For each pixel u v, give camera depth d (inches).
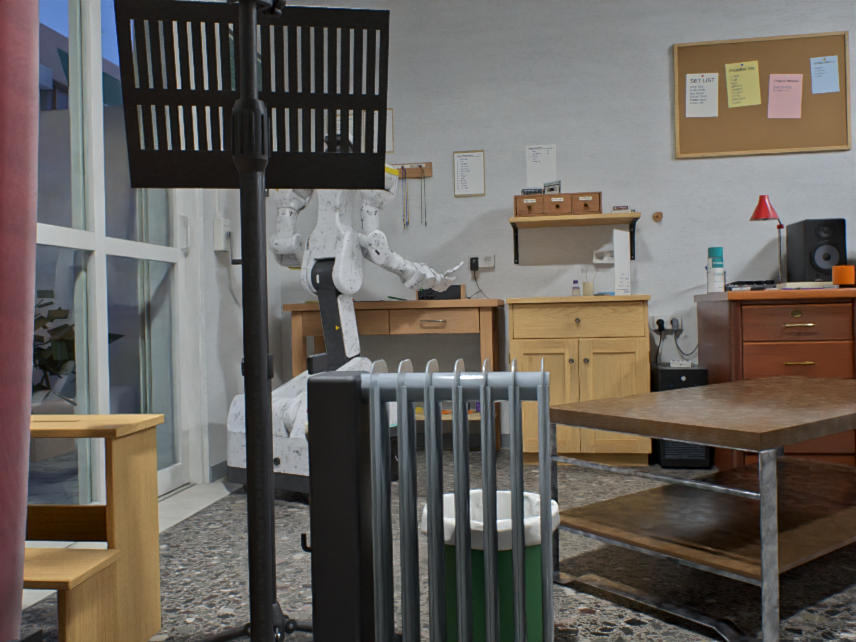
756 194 145.42
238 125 31.60
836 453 114.82
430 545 47.30
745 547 66.00
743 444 59.93
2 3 46.34
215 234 129.90
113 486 59.91
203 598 74.55
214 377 129.38
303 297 160.60
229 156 57.05
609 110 149.90
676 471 127.43
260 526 31.87
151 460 66.19
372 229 123.28
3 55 46.27
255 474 31.82
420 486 120.75
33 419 65.77
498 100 153.52
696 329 147.41
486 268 154.13
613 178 149.85
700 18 146.93
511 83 153.07
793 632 63.71
